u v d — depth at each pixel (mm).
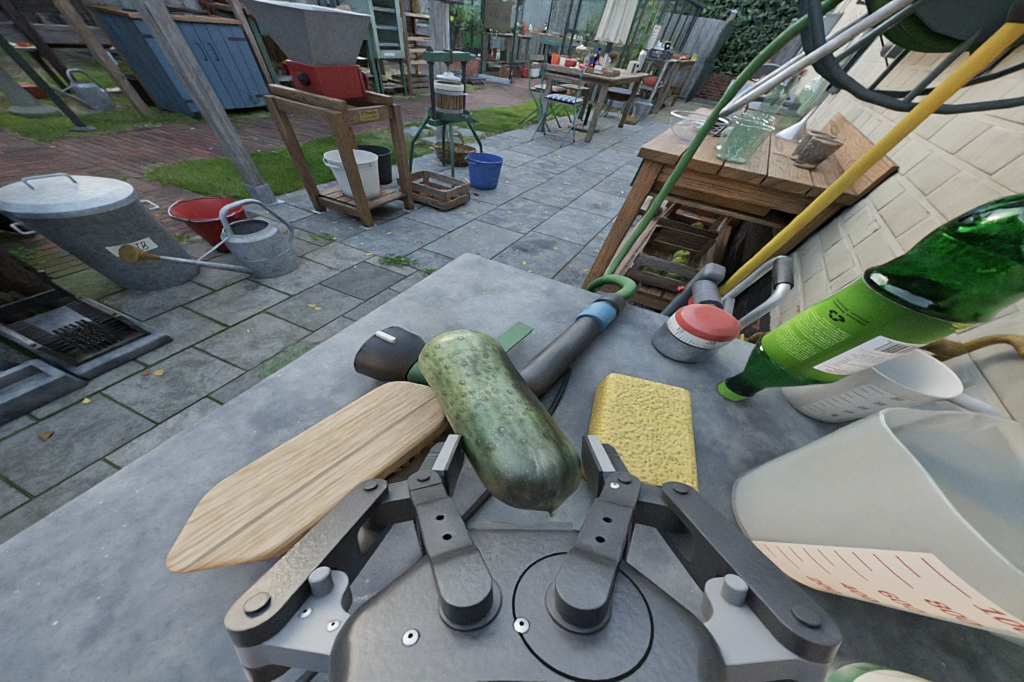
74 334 1156
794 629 70
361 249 1846
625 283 410
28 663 151
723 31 6363
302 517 165
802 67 352
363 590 183
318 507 169
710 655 66
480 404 167
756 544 216
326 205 2023
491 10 5904
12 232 1608
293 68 1448
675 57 5757
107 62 2539
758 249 1431
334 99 1465
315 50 1360
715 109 527
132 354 1165
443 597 72
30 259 1489
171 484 209
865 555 154
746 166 953
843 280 729
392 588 82
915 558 136
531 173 3065
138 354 1181
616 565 81
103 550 182
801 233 1008
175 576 178
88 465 925
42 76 3480
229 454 226
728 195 1016
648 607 76
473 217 2284
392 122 1763
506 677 63
